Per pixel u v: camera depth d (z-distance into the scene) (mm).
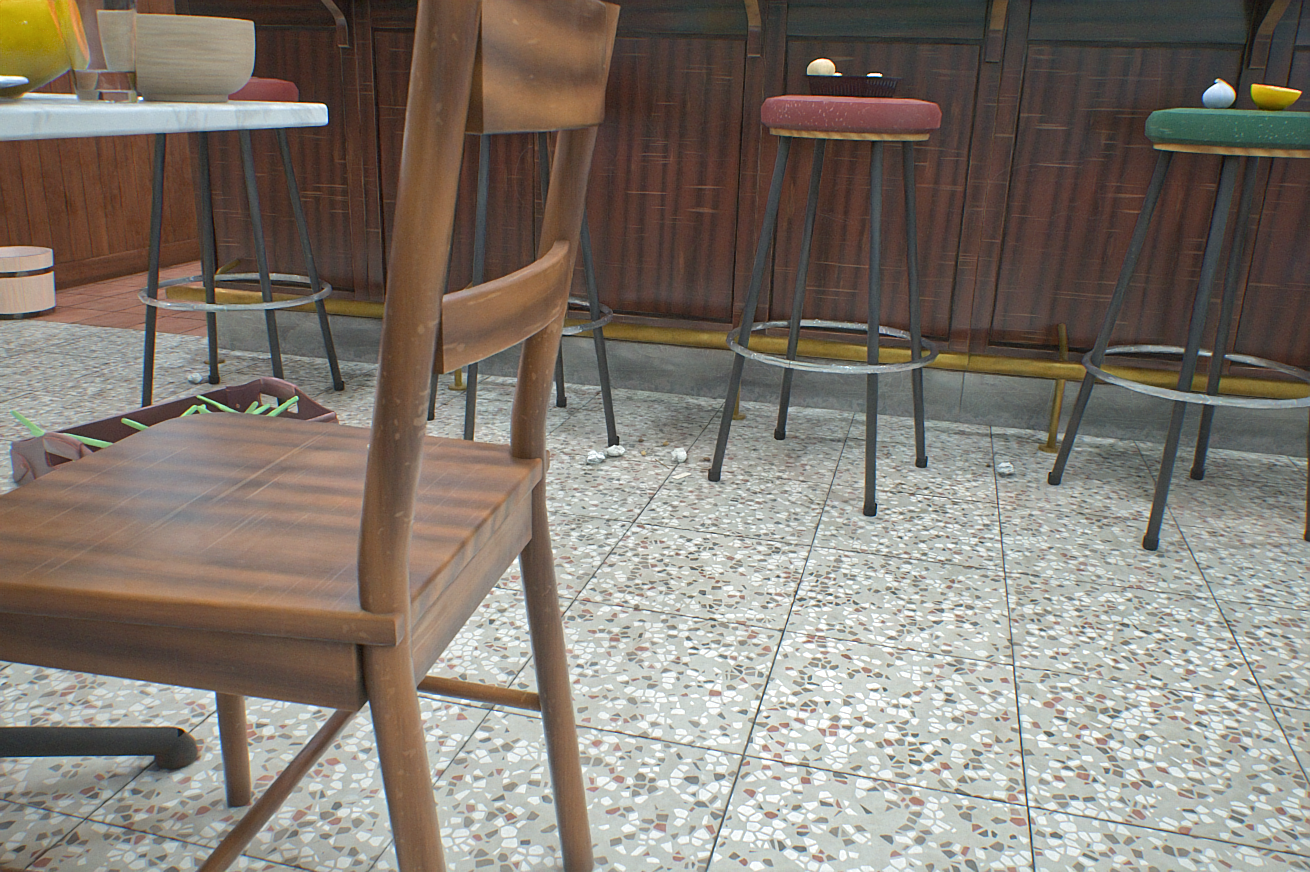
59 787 1208
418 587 709
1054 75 2379
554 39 652
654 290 2765
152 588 694
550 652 1016
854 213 2578
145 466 907
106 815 1165
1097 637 1618
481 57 581
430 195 582
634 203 2711
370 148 2842
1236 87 2304
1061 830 1188
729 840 1156
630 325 2641
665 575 1779
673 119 2624
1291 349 2418
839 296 2646
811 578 1785
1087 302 2501
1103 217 2438
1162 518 1928
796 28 2482
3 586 694
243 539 772
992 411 2628
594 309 2316
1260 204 2340
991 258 2518
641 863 1118
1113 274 2468
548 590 1000
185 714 1353
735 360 2143
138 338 3247
